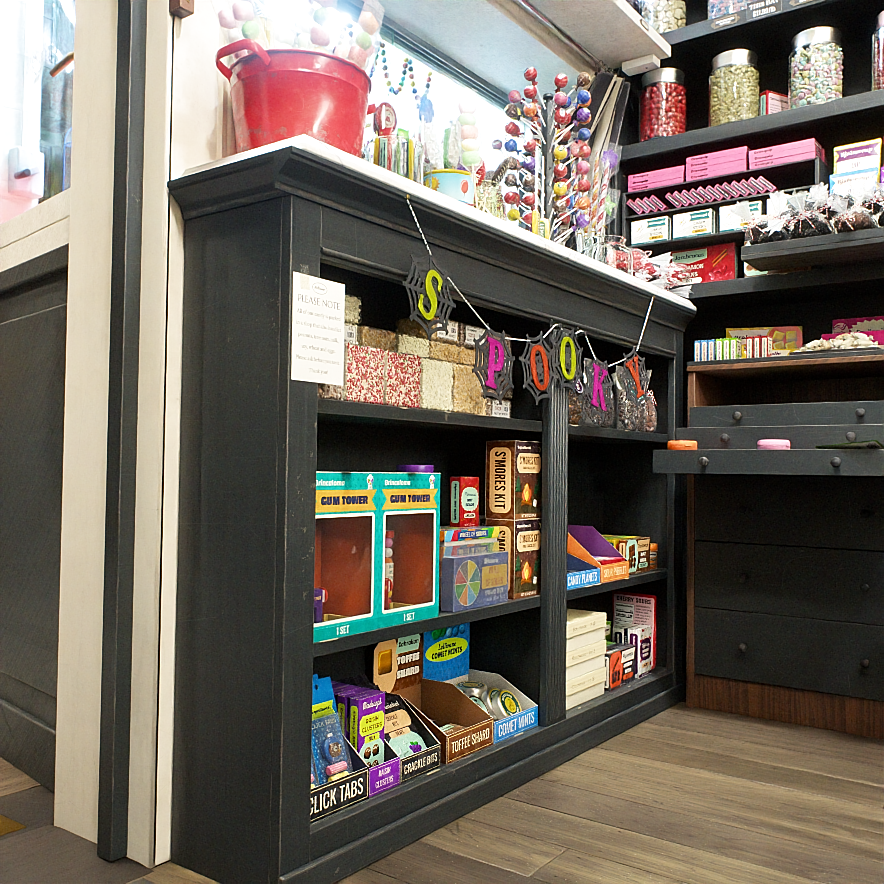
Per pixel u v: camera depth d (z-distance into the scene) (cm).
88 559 146.3
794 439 205.7
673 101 252.4
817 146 228.6
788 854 142.7
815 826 154.3
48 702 171.4
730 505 227.4
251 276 130.4
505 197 213.2
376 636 143.1
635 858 140.5
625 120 262.0
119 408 137.6
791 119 228.6
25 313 186.3
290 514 125.3
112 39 147.1
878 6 230.5
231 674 130.2
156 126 139.2
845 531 211.1
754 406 220.2
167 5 138.6
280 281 126.9
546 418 185.1
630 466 249.1
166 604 137.3
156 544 136.0
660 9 252.5
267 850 124.6
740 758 190.7
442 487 191.9
